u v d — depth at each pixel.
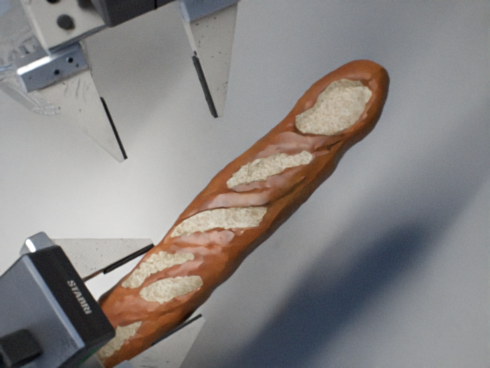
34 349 0.326
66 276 0.337
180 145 0.634
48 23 0.373
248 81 0.643
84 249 0.448
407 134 0.628
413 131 0.628
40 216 0.628
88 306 0.335
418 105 0.633
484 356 0.590
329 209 0.619
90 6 0.377
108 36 0.657
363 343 0.596
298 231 0.616
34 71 0.388
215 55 0.420
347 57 0.644
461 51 0.640
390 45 0.644
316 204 0.620
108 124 0.415
